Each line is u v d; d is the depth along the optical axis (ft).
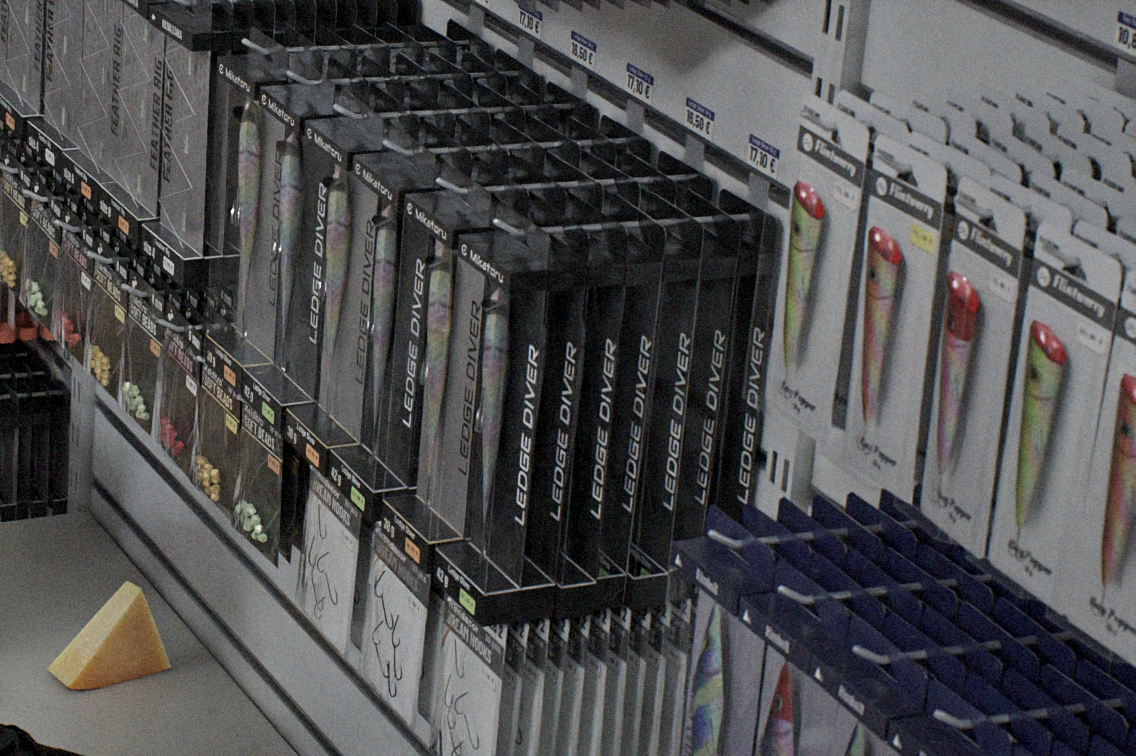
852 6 6.313
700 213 6.778
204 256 8.133
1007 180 5.084
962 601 5.833
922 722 5.369
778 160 6.683
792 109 6.618
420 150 6.977
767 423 6.821
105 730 9.421
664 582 6.872
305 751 9.319
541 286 6.494
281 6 8.085
